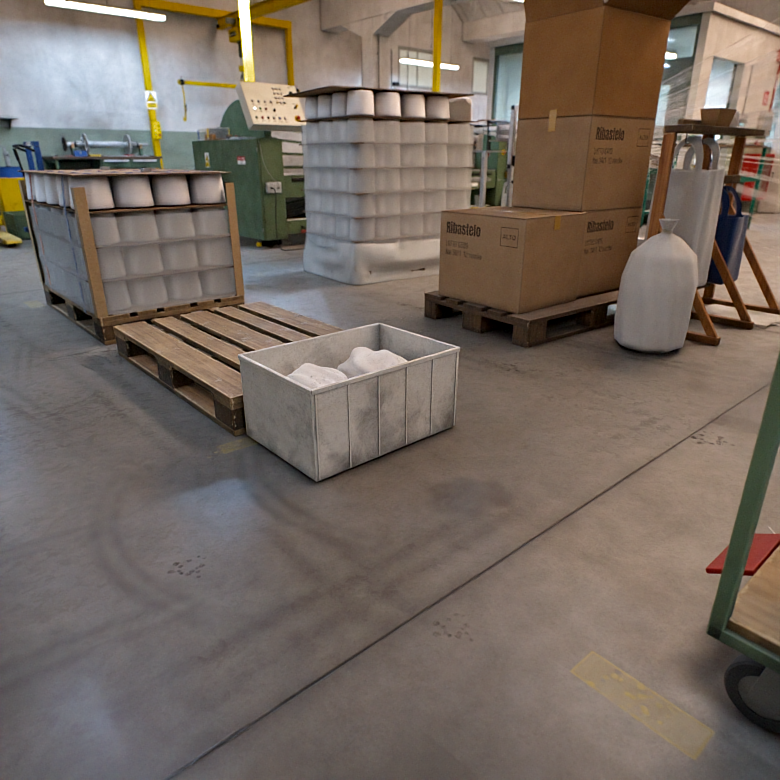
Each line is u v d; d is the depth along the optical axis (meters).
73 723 1.003
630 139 3.249
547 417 2.178
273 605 1.267
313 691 1.063
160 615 1.239
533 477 1.771
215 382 2.112
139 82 9.545
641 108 3.227
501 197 8.167
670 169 2.976
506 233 2.955
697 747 0.962
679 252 2.715
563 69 3.070
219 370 2.230
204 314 3.020
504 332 3.228
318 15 11.215
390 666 1.115
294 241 6.679
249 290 4.240
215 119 10.503
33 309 3.716
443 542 1.473
